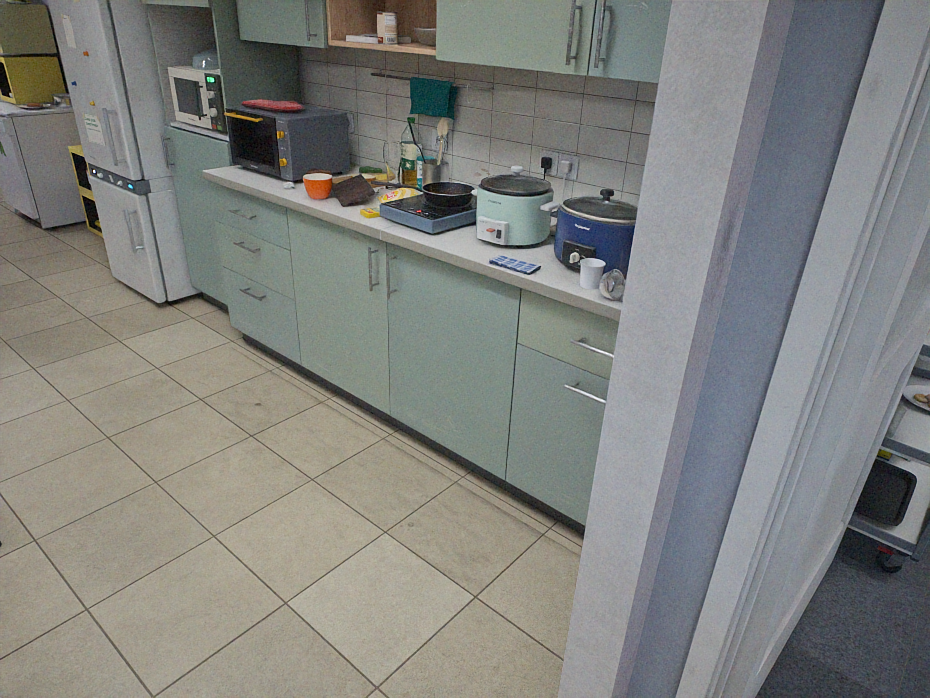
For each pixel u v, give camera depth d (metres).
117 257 3.849
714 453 1.113
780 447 1.018
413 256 2.230
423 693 1.691
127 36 3.107
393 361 2.508
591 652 1.350
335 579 2.015
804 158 0.871
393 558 2.100
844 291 0.893
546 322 1.938
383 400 2.642
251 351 3.305
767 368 1.001
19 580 1.968
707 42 0.810
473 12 2.029
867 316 0.996
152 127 3.333
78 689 1.666
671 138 0.880
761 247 0.946
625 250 1.866
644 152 2.150
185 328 3.508
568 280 1.891
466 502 2.351
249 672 1.726
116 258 3.865
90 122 3.453
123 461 2.488
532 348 2.010
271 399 2.913
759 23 0.765
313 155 2.792
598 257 1.890
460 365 2.258
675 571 1.257
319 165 2.833
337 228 2.460
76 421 2.709
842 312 0.932
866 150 0.811
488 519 2.277
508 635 1.857
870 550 2.210
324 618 1.886
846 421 1.074
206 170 2.940
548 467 2.140
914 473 2.395
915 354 1.700
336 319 2.670
